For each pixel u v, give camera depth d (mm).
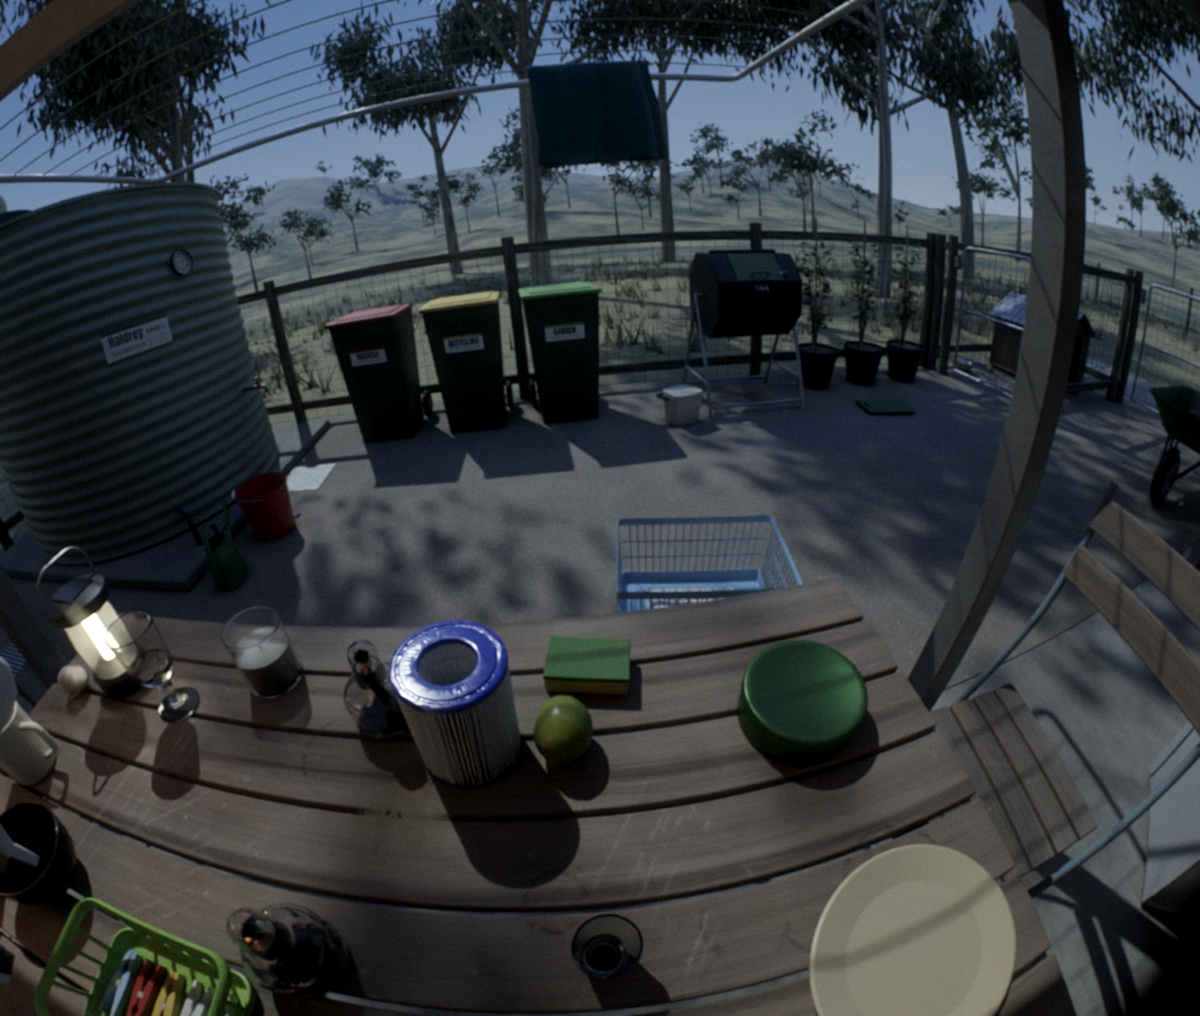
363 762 441
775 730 356
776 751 359
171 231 2042
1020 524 543
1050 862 346
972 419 2285
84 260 1694
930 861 203
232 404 2590
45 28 383
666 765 393
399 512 2391
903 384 2990
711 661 499
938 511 1616
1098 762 443
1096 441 1641
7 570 2097
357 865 333
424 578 1885
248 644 549
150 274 1977
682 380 3650
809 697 377
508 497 2386
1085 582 376
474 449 2972
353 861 337
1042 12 213
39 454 1829
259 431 2865
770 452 2391
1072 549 1097
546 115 1231
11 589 862
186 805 379
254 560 2129
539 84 1191
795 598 554
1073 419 1950
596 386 3057
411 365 3280
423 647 414
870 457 2147
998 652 924
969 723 480
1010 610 1029
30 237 1492
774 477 2159
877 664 421
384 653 592
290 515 2335
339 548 2154
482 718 367
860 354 2968
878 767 314
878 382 3094
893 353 3012
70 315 1714
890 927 175
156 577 1949
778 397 3080
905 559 1434
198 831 352
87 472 1943
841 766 343
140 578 1949
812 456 2273
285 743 465
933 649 728
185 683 550
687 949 228
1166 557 227
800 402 2947
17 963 154
